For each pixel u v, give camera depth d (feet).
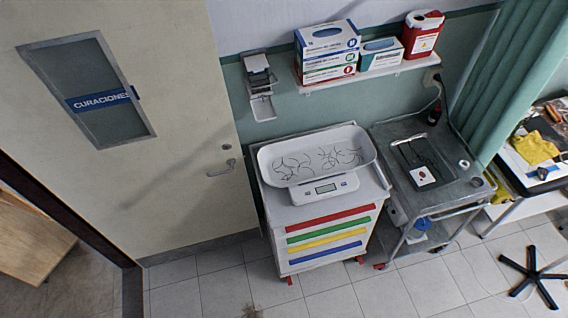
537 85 4.763
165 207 6.073
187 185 5.728
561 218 8.183
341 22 4.462
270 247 8.068
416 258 7.771
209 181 5.807
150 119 4.381
